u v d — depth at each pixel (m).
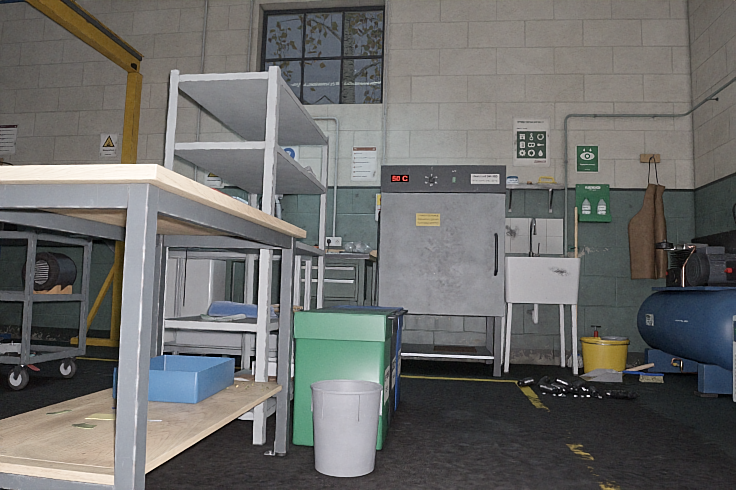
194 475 1.659
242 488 1.568
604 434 2.283
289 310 1.919
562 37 4.701
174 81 2.162
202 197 1.125
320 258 3.051
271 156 2.085
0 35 5.445
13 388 2.792
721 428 2.398
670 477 1.737
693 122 4.484
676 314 3.553
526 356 4.542
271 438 2.106
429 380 3.592
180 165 5.069
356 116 4.885
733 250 3.544
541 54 4.714
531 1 4.760
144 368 0.965
